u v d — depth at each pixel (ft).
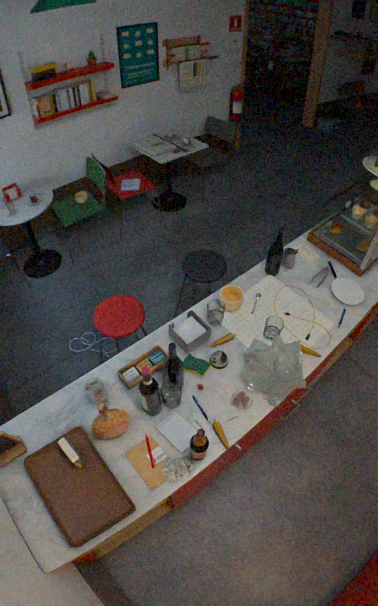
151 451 3.948
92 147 10.751
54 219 11.461
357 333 7.873
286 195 13.092
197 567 5.059
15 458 3.805
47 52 7.807
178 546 5.357
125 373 4.588
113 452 3.943
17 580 2.249
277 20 30.930
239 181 13.778
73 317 9.142
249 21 33.717
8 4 6.223
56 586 2.855
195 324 5.068
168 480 3.699
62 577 3.218
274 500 5.907
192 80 10.652
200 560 5.155
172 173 13.768
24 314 9.213
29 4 6.561
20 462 3.785
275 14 30.794
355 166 15.111
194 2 9.286
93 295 9.674
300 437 6.798
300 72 20.401
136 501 3.527
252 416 4.248
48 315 9.190
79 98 8.952
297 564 4.950
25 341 8.594
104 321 6.429
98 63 8.837
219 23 10.406
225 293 5.582
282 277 5.929
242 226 11.714
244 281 5.876
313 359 4.794
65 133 9.809
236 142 15.025
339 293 5.629
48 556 3.000
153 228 11.686
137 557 5.198
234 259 10.595
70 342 8.579
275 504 5.848
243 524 5.615
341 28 14.323
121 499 3.490
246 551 5.234
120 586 4.774
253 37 27.436
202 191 12.394
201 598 4.617
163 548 5.331
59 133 9.678
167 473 3.748
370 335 8.530
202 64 10.445
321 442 6.677
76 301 9.528
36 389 7.656
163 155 10.356
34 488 3.568
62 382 7.807
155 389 3.778
